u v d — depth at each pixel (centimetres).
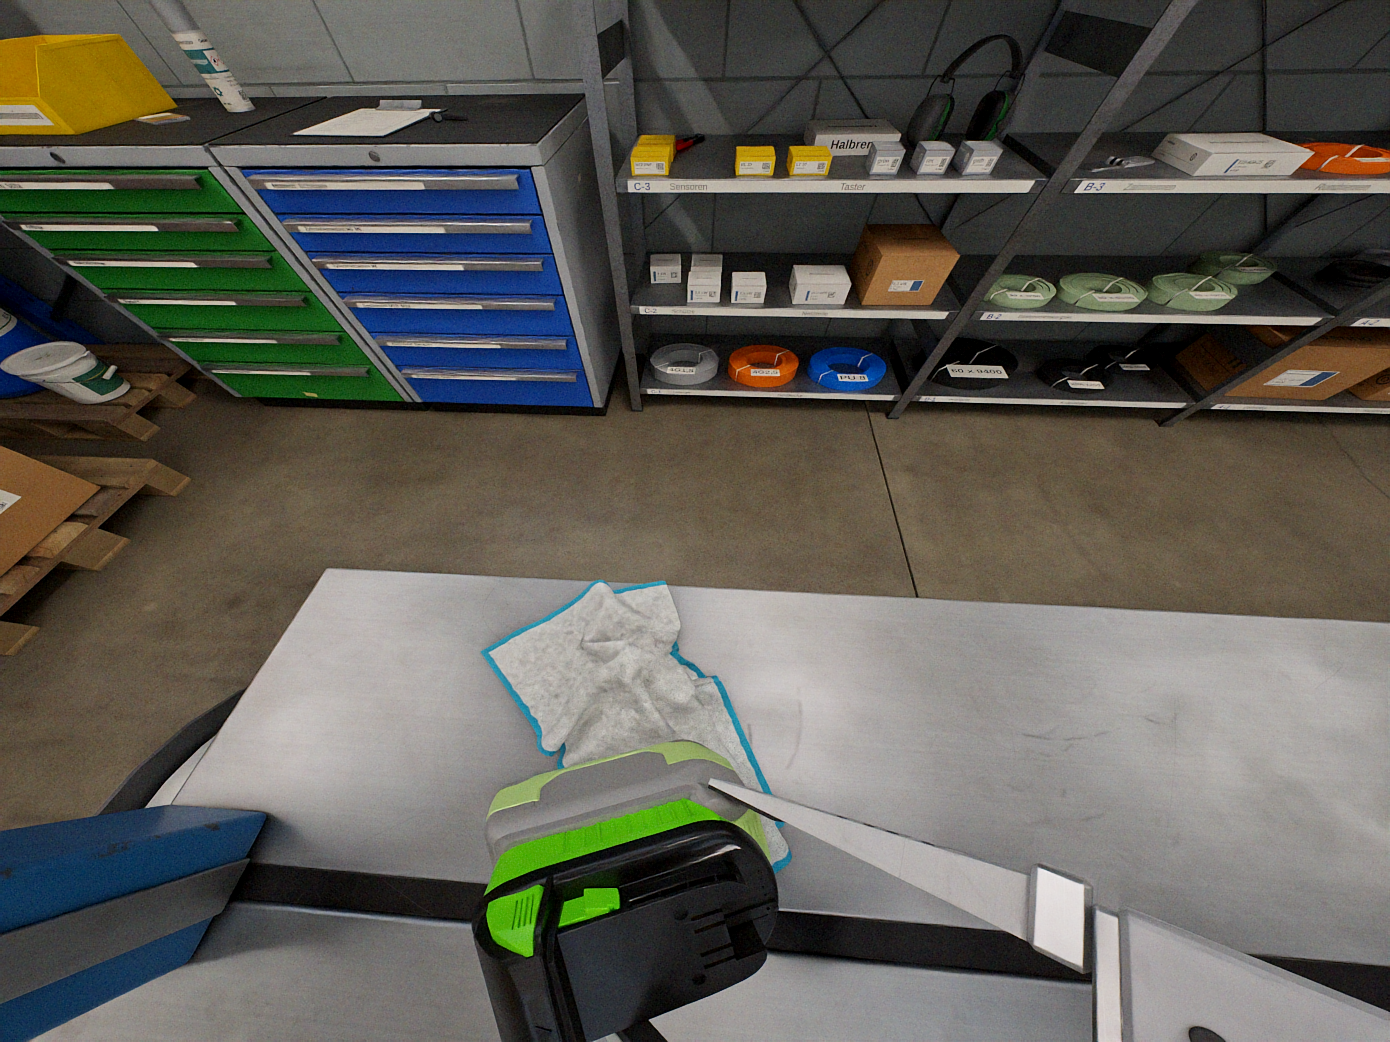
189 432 176.3
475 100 116.8
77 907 20.0
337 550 140.0
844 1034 23.0
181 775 50.1
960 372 159.9
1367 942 24.8
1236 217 138.0
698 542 139.3
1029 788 29.5
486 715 33.0
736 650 35.7
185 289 130.2
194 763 51.3
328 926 26.0
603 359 162.0
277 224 109.6
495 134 94.9
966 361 172.4
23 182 101.6
